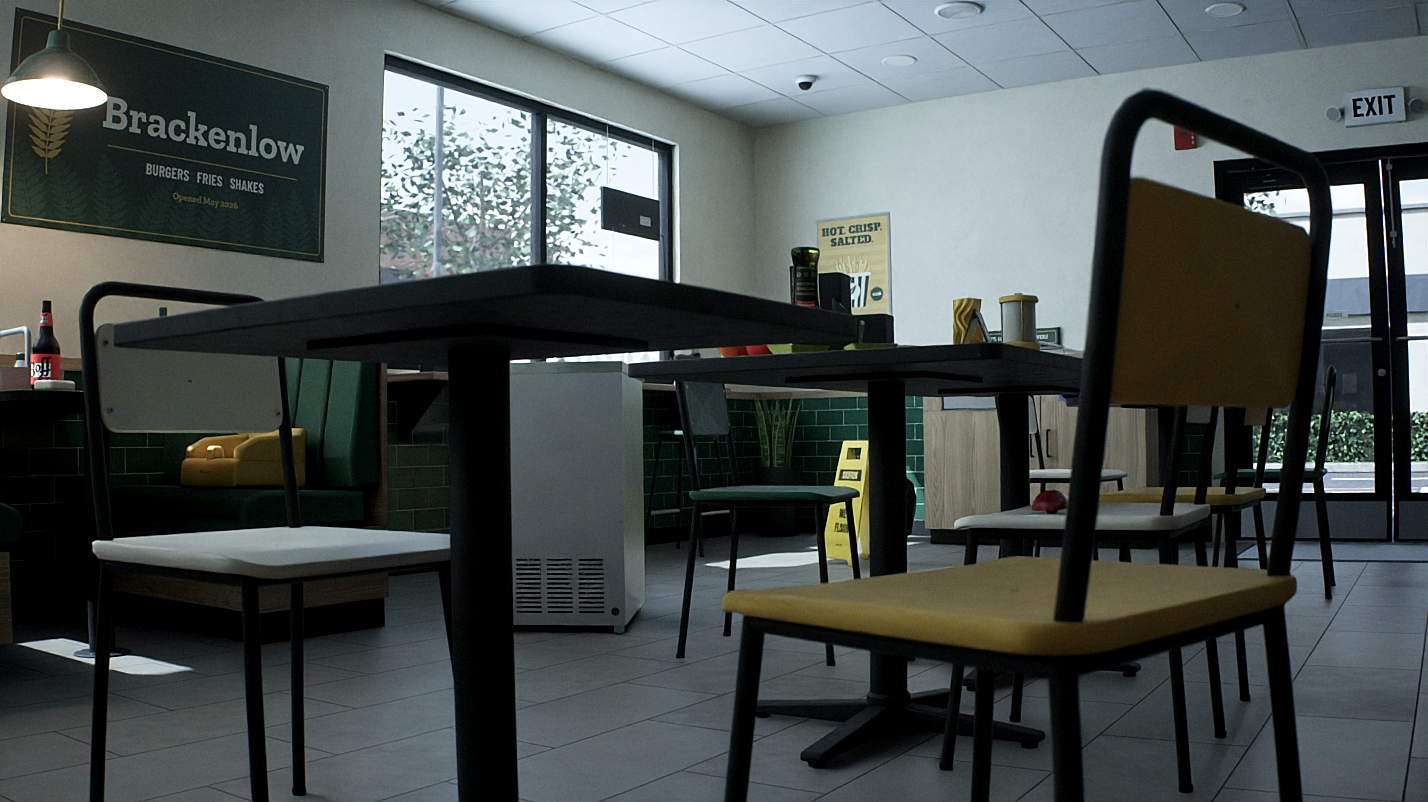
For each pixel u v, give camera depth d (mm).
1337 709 2414
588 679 3026
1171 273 866
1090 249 6921
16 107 3921
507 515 1459
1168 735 2293
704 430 3483
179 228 4521
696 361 2236
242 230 4776
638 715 2614
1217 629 988
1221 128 886
